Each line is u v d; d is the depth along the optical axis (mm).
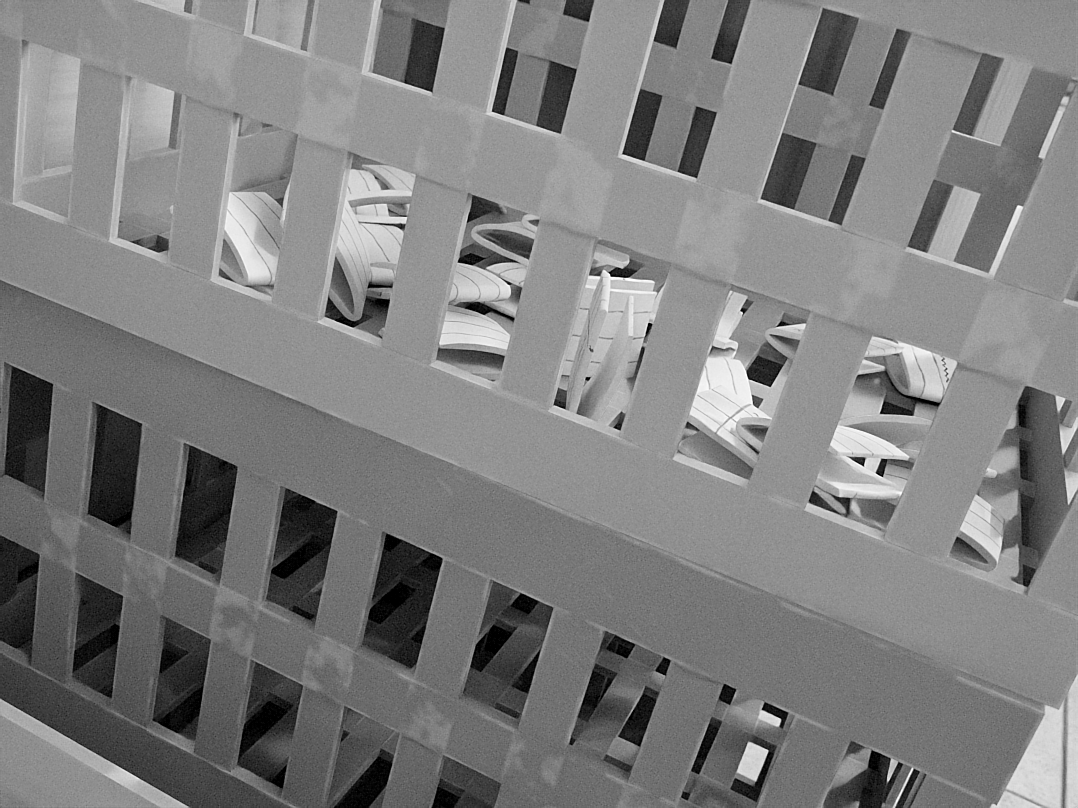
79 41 388
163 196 528
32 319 439
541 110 700
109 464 626
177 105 518
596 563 379
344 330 389
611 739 586
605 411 441
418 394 385
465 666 413
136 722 486
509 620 657
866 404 515
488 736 418
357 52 356
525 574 391
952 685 346
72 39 389
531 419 373
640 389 358
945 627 346
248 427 416
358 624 426
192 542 651
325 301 391
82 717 497
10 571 530
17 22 395
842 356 333
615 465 368
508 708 590
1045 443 491
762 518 356
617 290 454
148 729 485
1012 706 341
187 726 525
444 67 348
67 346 436
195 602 452
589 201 344
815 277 328
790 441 346
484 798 529
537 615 667
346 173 372
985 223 585
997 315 314
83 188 408
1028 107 562
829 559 353
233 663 455
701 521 363
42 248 421
